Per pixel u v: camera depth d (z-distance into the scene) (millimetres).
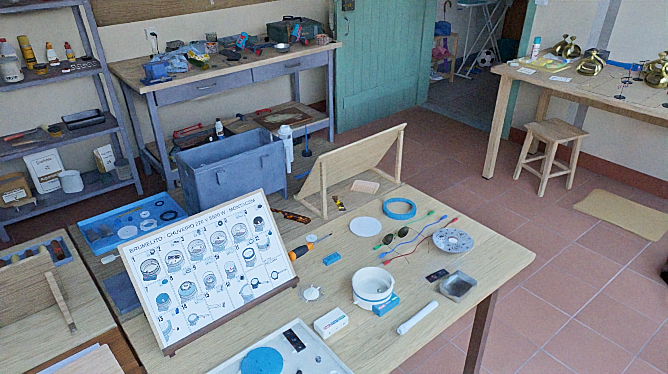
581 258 2762
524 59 3178
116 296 1415
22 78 2717
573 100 3436
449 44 5532
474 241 1643
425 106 4786
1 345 1288
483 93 5077
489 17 5377
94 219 1767
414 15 4216
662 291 2531
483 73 5647
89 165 3434
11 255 1589
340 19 3701
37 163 3081
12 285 1194
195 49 3167
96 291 1457
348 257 1577
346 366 1189
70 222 3132
